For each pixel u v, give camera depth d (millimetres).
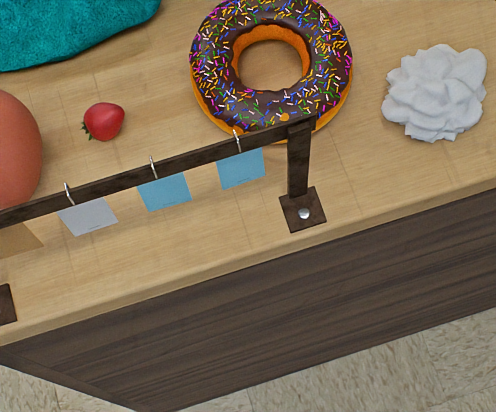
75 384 766
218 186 532
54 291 517
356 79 548
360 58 553
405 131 523
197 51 525
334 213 523
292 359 1117
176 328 666
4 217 417
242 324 743
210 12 568
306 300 729
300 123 421
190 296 574
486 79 543
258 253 521
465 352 1376
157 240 524
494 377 1362
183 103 550
